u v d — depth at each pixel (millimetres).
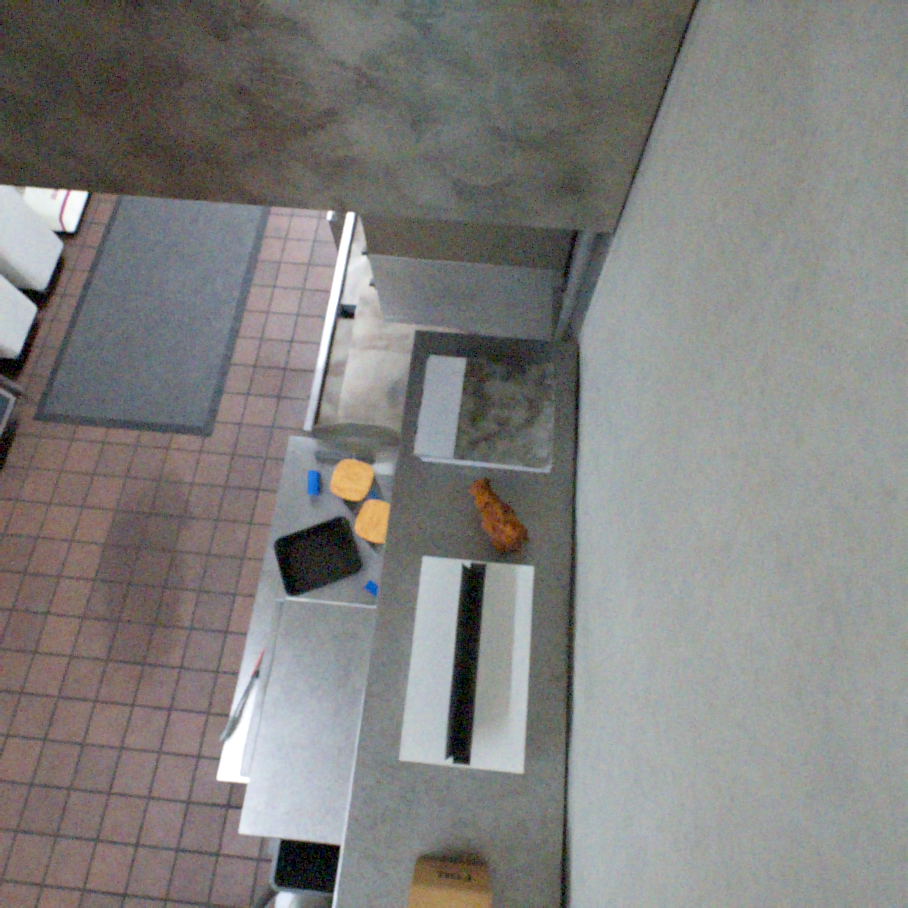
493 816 723
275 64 568
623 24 502
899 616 198
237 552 2599
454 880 643
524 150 633
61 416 2822
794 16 312
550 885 697
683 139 490
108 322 3004
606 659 595
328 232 3219
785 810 255
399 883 698
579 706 707
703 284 413
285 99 603
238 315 3024
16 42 573
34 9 541
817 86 282
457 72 557
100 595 2534
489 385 889
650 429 512
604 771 564
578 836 650
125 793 2270
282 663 1142
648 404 525
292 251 3174
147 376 2895
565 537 845
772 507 289
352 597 1644
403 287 1281
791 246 294
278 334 2992
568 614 808
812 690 243
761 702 283
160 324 3000
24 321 2854
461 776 738
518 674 724
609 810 534
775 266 309
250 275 3112
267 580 1661
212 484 2710
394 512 859
